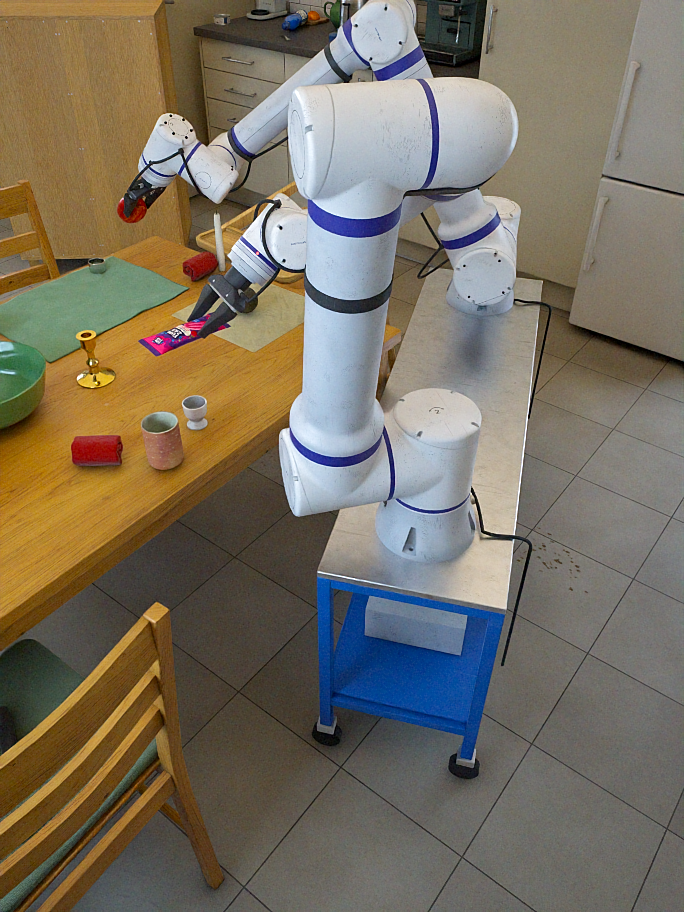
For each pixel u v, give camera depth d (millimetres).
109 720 1033
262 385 1671
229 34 3733
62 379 1681
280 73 3701
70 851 1198
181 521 2399
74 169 3392
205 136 4376
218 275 1567
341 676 1712
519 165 3189
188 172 1915
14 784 866
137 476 1433
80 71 3142
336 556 1451
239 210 4343
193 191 4469
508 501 1574
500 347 2042
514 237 2019
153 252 2184
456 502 1386
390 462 1291
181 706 1896
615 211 2931
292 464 1260
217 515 2422
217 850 1630
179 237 3631
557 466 2625
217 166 1929
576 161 3034
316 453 1209
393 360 2652
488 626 1397
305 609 2134
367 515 1538
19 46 3067
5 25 3016
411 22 1682
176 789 1338
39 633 2062
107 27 3048
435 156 849
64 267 3763
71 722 906
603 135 2919
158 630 1004
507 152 885
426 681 1705
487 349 2033
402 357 1998
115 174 3420
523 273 3513
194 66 4120
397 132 825
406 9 1654
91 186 3445
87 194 3467
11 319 1878
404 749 1812
